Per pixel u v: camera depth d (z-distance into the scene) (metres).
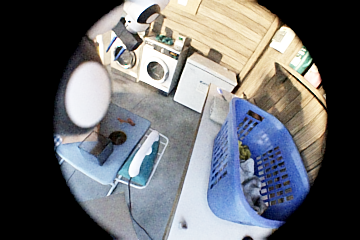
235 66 2.239
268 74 1.238
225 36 1.960
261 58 1.584
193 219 0.419
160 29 2.109
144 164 0.453
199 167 0.580
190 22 1.939
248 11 1.623
